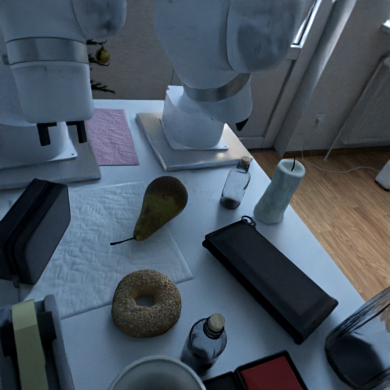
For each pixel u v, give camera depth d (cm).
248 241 47.8
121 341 36.4
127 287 39.0
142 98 150.5
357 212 189.8
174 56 28.6
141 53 135.6
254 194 61.3
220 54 26.0
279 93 194.2
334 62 176.5
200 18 24.5
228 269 44.6
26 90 31.5
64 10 28.8
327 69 178.3
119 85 142.0
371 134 220.4
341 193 201.1
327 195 196.4
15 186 49.6
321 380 37.9
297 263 50.6
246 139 208.3
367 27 167.8
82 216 48.6
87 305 38.7
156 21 26.4
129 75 140.4
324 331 42.7
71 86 31.9
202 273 45.5
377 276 155.0
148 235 46.4
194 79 30.2
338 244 166.0
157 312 37.0
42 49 29.2
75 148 58.2
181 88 68.8
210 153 66.1
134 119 72.5
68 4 28.5
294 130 204.2
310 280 46.0
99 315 38.1
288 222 57.4
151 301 40.8
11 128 47.5
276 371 36.2
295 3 23.9
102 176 56.2
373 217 189.5
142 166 60.6
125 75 139.8
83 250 44.3
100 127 67.3
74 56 30.9
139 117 70.9
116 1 29.8
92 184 54.3
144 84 145.9
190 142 64.6
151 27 129.6
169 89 67.4
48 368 31.1
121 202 52.5
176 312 38.0
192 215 53.7
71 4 28.5
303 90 193.1
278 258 46.8
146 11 124.8
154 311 37.1
